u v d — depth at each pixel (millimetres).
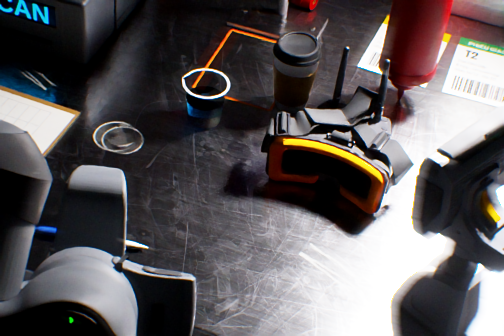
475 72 1583
